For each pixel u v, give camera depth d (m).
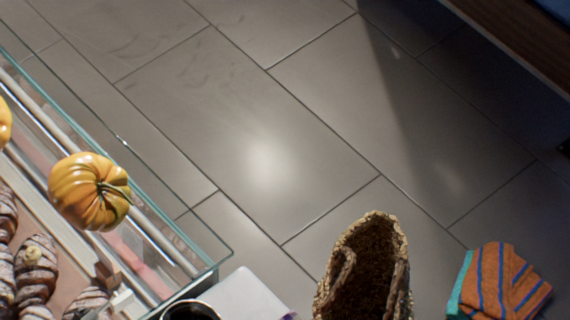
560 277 2.764
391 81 3.098
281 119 3.020
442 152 2.968
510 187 2.910
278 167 2.933
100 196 1.708
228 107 3.039
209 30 3.190
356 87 3.085
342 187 2.902
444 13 3.241
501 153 2.969
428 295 2.732
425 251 2.800
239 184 2.902
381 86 3.088
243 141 2.978
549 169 2.943
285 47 3.159
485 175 2.930
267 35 3.183
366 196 2.888
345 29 3.200
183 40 3.168
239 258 2.782
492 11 2.927
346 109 3.042
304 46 3.165
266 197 2.882
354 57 3.144
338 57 3.143
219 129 2.998
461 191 2.901
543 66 2.886
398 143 2.982
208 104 3.044
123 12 3.224
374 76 3.107
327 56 3.144
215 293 1.699
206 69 3.111
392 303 2.222
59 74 3.094
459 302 2.643
